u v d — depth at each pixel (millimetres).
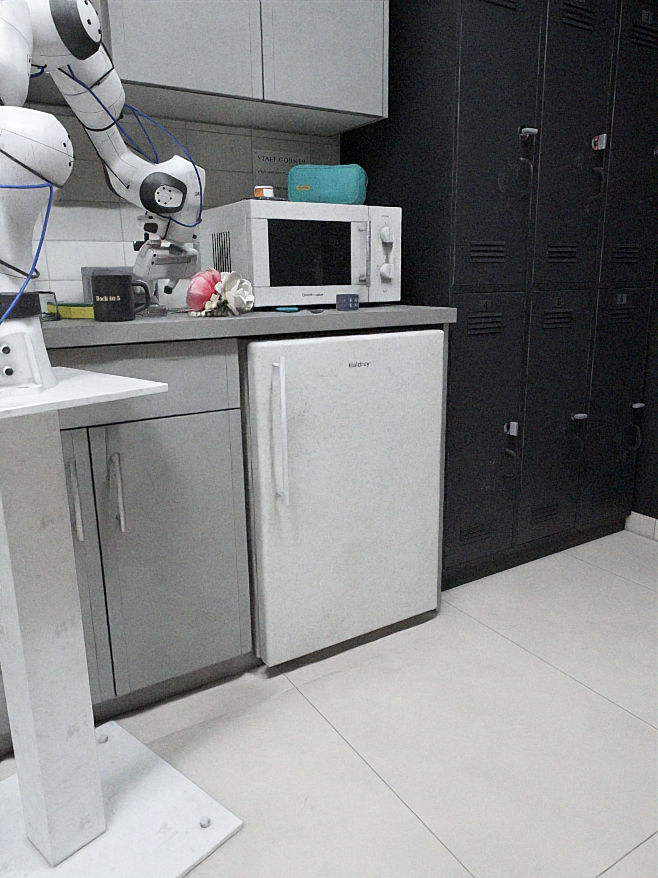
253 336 1547
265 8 1612
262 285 1634
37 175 886
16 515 977
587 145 2021
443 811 1239
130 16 1457
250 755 1390
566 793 1278
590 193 2070
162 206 1434
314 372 1527
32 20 1033
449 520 2021
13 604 1004
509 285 1962
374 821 1218
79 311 1455
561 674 1657
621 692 1583
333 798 1273
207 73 1569
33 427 977
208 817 1203
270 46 1637
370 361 1606
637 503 2532
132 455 1371
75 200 1740
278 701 1565
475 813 1234
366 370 1605
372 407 1637
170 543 1455
